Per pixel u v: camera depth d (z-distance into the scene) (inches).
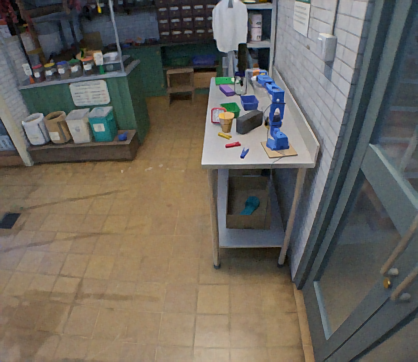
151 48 140.49
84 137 101.50
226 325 55.44
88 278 65.36
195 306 59.30
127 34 147.68
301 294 60.08
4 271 66.31
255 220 63.39
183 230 77.55
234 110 60.52
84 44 139.78
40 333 53.27
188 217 81.50
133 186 94.11
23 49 97.30
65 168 105.31
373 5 24.72
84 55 97.88
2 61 87.99
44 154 105.72
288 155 45.32
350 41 29.61
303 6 45.97
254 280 63.95
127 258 70.33
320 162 43.75
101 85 97.76
